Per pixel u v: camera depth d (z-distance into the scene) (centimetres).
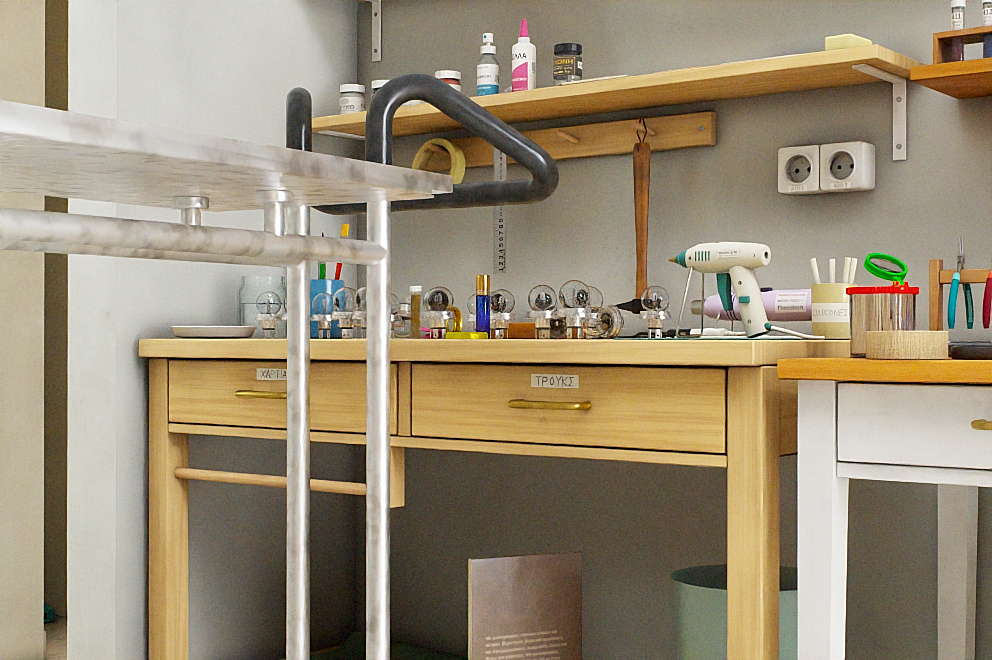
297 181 130.2
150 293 220.8
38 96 334.3
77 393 221.4
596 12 226.1
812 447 151.5
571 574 197.5
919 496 193.7
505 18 237.2
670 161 217.7
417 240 248.8
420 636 248.1
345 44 255.4
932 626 192.5
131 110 218.0
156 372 217.5
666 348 160.2
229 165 118.4
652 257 219.6
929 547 192.8
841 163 197.9
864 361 145.9
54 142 104.3
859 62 183.1
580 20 228.0
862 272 198.8
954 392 142.4
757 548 155.4
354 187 135.4
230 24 233.8
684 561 216.0
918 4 194.0
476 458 240.6
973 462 141.2
